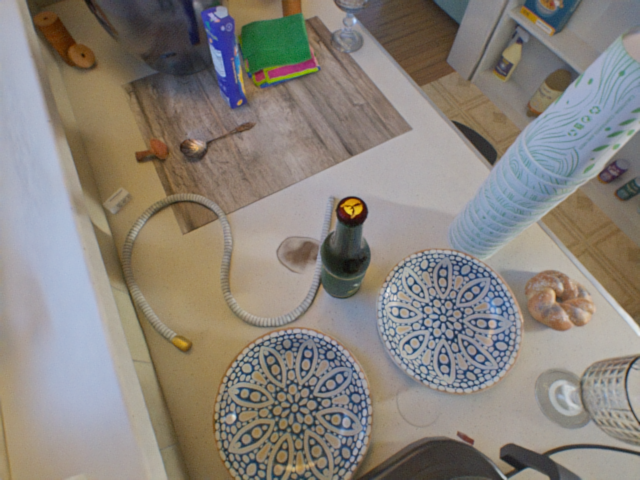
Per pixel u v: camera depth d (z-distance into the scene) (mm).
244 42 691
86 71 703
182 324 490
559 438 429
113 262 501
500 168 383
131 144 624
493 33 1703
